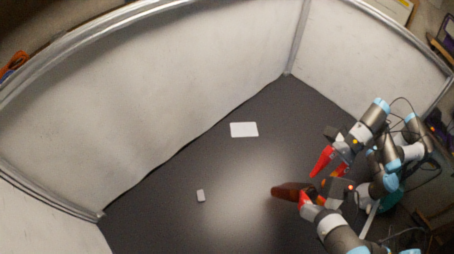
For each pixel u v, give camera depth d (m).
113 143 0.510
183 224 0.640
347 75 0.872
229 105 0.915
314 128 0.912
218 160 0.803
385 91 0.723
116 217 0.633
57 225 0.346
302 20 0.857
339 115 0.972
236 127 0.905
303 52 1.010
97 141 0.454
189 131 0.798
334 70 0.915
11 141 0.241
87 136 0.418
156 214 0.656
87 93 0.360
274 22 0.726
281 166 0.788
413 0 0.535
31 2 0.373
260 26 0.674
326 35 0.830
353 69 0.823
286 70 1.146
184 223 0.642
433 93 0.479
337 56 0.854
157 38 0.414
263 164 0.794
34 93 0.250
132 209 0.660
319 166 0.456
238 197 0.708
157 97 0.540
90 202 0.565
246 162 0.799
